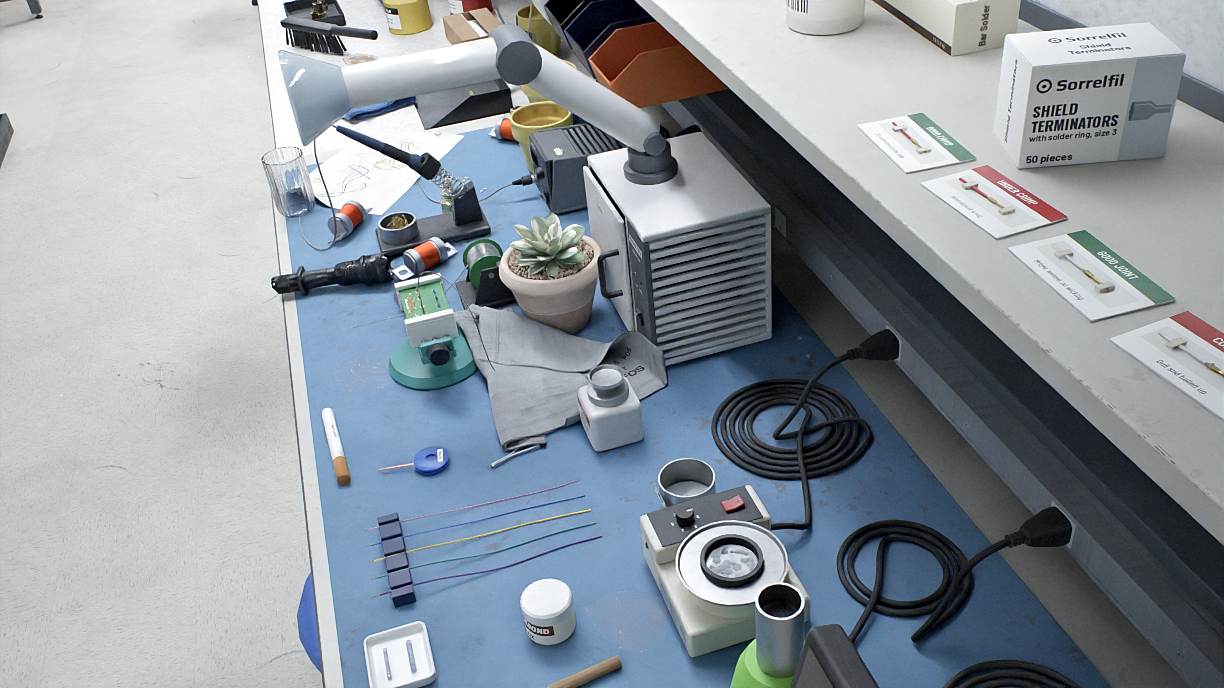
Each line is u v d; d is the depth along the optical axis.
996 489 1.145
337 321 1.517
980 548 1.077
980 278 0.652
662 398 1.314
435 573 1.115
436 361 1.309
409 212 1.676
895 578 1.056
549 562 1.114
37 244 3.742
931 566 1.064
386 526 1.155
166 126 4.496
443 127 2.030
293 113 2.254
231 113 4.548
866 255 1.288
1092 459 0.971
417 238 1.656
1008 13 0.917
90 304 3.383
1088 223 0.691
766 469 1.193
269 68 2.483
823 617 1.026
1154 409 0.544
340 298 1.566
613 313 1.472
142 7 5.884
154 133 4.447
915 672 0.967
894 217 0.722
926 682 0.958
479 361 1.363
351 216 1.704
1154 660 0.959
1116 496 0.933
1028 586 1.037
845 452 1.199
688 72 1.456
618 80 1.432
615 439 1.235
